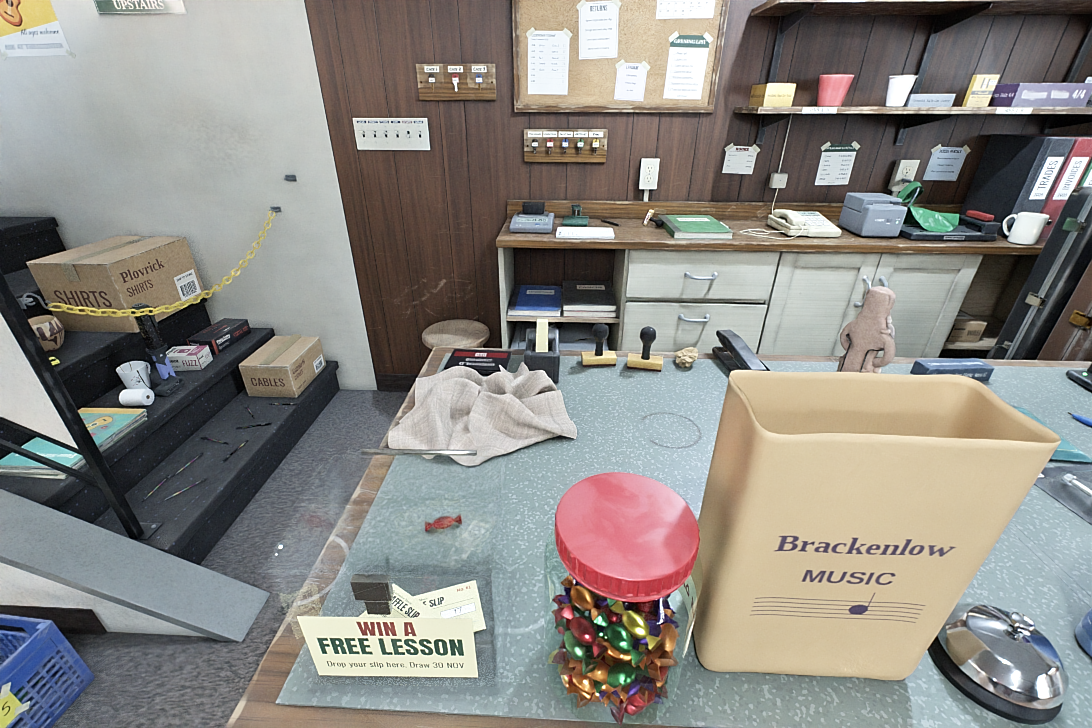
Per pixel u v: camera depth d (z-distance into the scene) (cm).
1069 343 147.9
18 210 215.9
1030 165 166.1
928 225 174.7
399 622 33.0
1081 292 144.9
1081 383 78.3
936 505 29.4
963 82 176.2
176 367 198.1
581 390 77.3
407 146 195.0
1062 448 63.4
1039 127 181.8
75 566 127.4
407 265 219.4
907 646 35.9
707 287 178.6
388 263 219.4
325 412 234.2
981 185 184.5
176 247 208.6
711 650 37.4
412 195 204.6
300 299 230.0
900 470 28.4
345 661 35.3
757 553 31.9
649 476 59.5
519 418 65.7
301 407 211.3
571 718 36.0
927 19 168.0
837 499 29.7
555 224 193.3
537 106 184.7
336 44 179.9
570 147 191.2
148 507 155.3
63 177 208.0
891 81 160.2
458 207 206.0
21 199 213.5
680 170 194.9
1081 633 40.8
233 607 139.5
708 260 173.8
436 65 180.4
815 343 188.1
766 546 31.6
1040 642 36.6
